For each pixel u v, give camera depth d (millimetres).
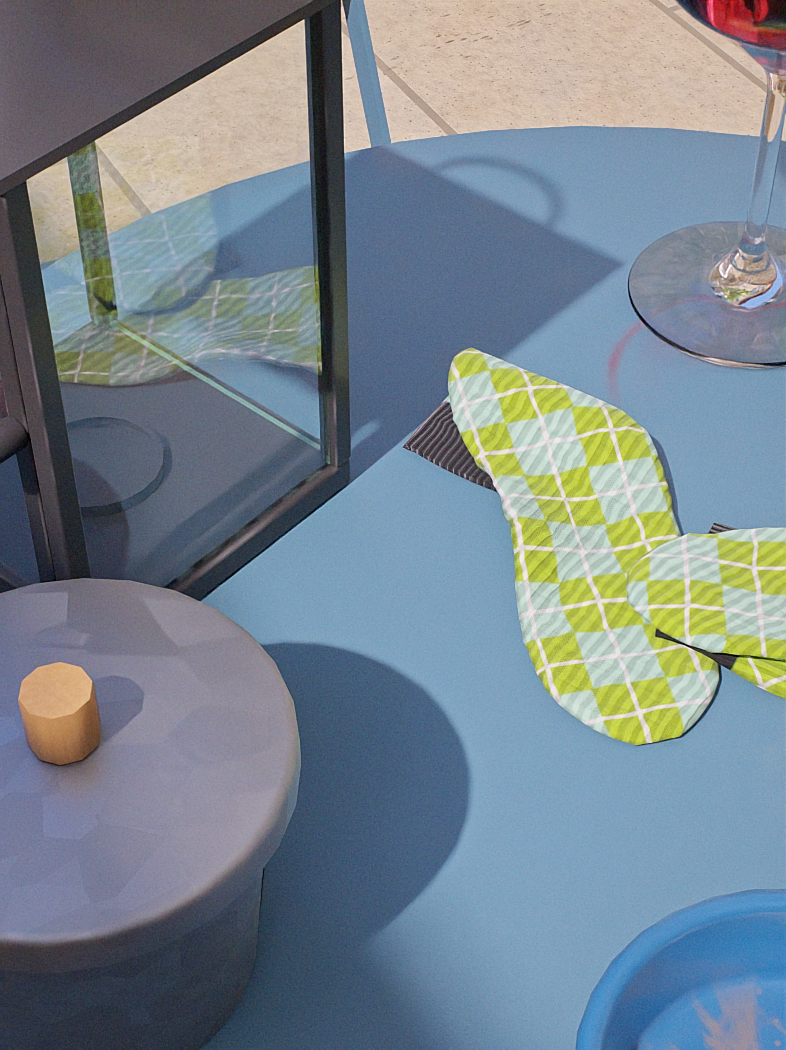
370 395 697
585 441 657
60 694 450
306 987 523
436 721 588
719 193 786
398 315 730
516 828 560
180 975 471
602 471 652
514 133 817
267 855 453
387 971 526
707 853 554
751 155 805
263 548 640
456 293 739
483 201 782
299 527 649
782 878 547
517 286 742
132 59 485
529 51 2250
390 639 612
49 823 447
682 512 653
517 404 666
